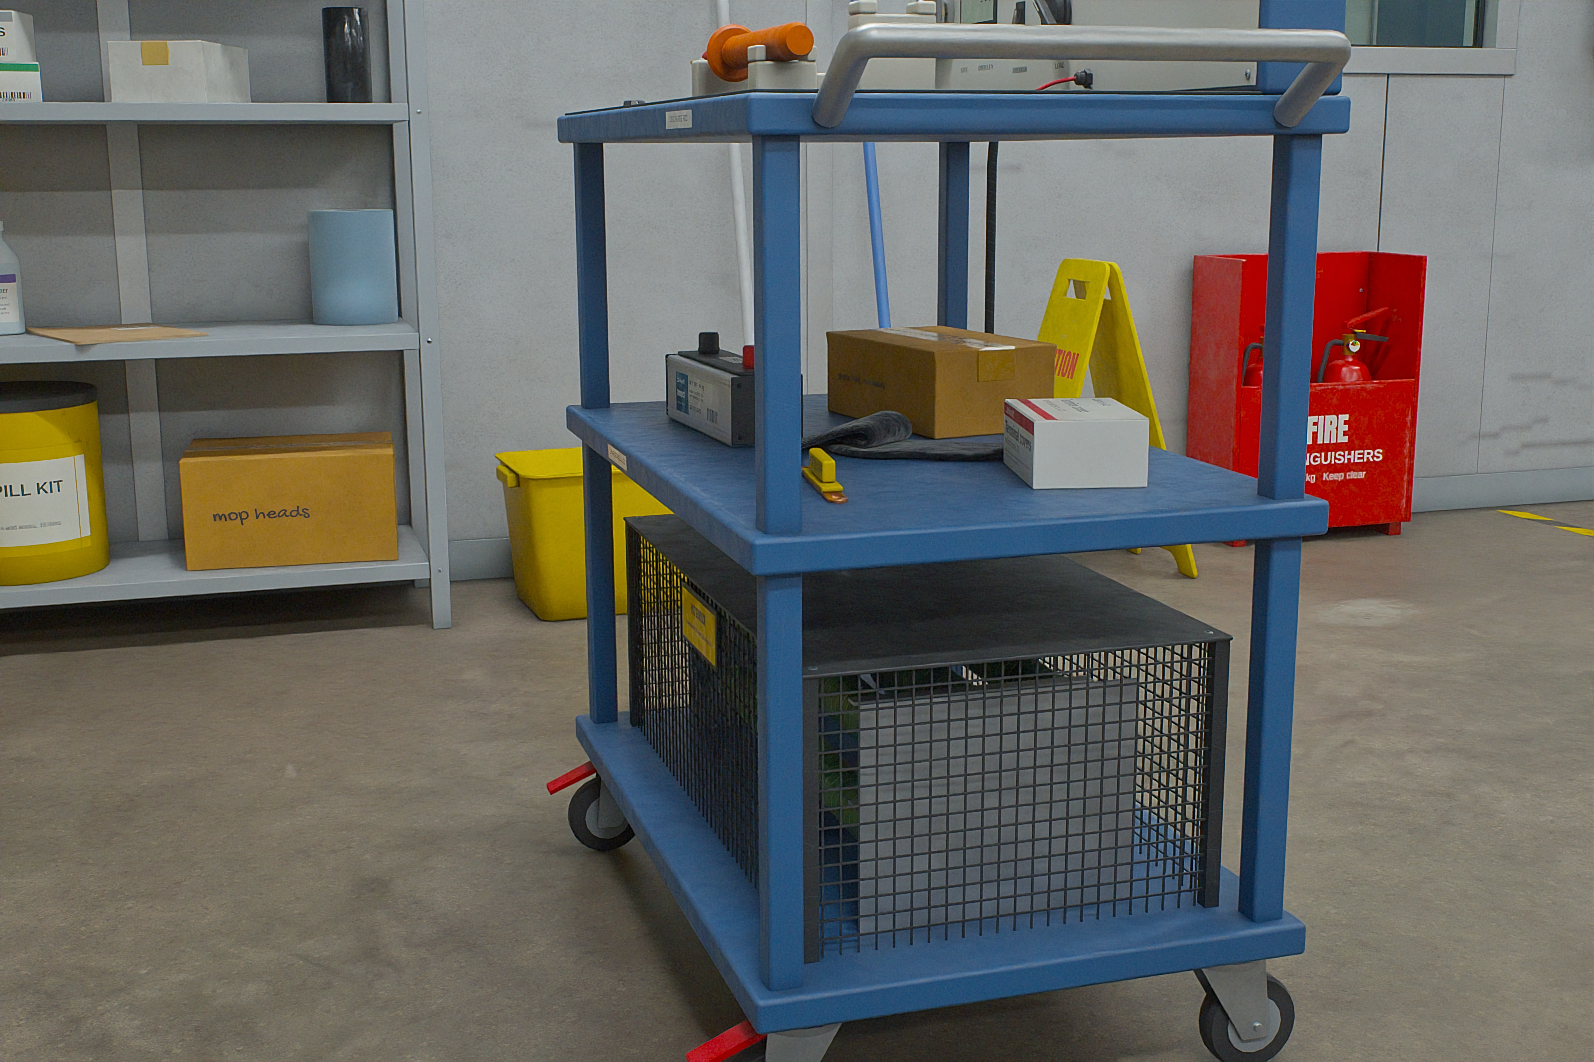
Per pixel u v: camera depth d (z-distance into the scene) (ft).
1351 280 13.118
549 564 10.554
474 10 11.085
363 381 11.308
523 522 10.715
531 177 11.375
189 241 10.856
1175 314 12.872
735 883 5.518
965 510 4.848
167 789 7.866
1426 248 13.373
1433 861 6.995
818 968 4.939
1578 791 7.752
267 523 10.284
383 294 10.689
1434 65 13.075
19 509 9.844
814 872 4.924
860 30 4.080
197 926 6.462
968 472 5.427
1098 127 4.560
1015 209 12.366
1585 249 13.784
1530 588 11.356
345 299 10.590
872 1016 4.852
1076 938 5.119
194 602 11.174
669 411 6.547
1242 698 9.098
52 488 9.920
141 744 8.472
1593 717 8.764
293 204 10.989
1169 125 4.616
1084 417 5.157
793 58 4.543
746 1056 4.936
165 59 9.778
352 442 10.763
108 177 10.658
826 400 7.034
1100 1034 5.635
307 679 9.513
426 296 10.134
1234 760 8.170
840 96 4.227
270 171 10.915
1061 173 12.415
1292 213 4.821
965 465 5.549
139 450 10.987
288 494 10.280
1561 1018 5.724
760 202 4.410
